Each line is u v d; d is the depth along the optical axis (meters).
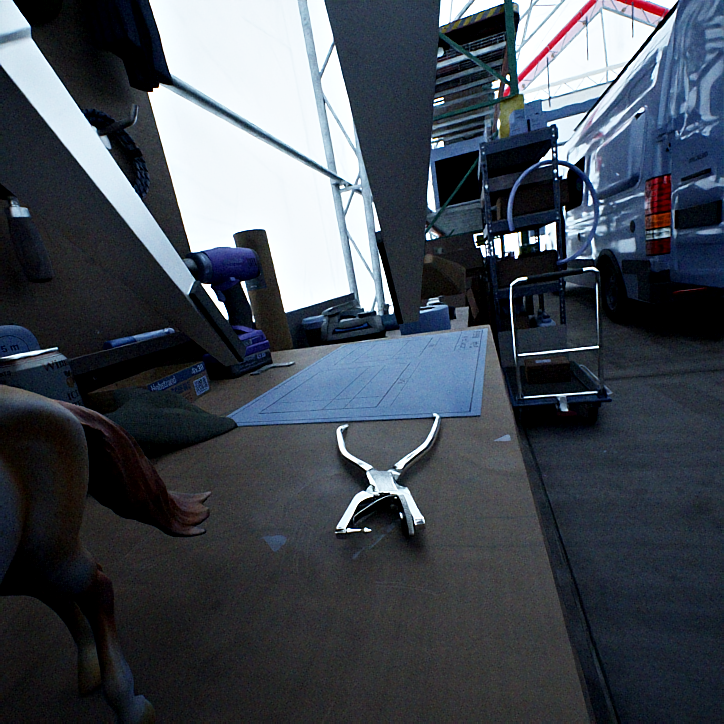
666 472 1.655
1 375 0.410
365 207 2.932
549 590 0.155
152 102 1.320
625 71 3.900
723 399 2.211
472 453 0.273
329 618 0.160
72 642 0.171
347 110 3.661
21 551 0.091
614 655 0.978
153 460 0.365
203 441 0.392
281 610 0.168
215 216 1.585
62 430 0.105
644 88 3.322
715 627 1.002
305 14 2.675
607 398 2.048
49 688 0.151
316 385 0.526
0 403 0.089
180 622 0.171
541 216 2.733
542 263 2.850
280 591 0.179
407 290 0.121
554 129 2.571
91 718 0.136
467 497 0.224
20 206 0.550
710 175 2.495
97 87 0.688
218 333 0.129
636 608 1.088
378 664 0.137
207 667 0.148
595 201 2.743
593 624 1.065
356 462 0.267
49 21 0.616
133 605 0.186
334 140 3.186
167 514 0.171
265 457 0.327
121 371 0.678
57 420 0.103
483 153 2.709
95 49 0.691
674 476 1.620
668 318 4.285
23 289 0.543
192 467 0.333
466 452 0.275
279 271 2.062
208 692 0.138
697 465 1.665
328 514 0.231
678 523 1.366
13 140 0.081
